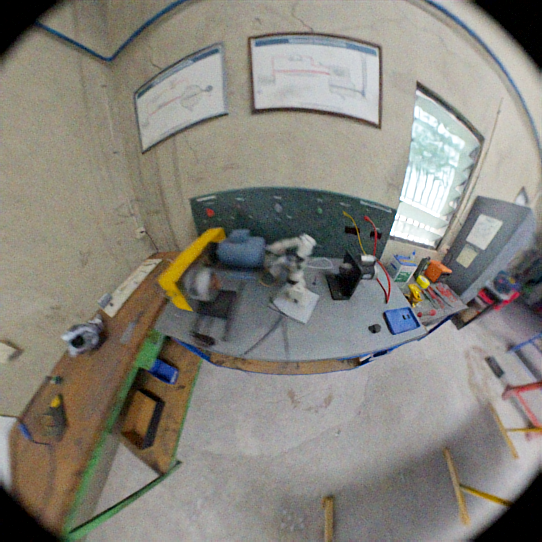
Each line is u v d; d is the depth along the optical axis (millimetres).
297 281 497
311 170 551
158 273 727
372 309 444
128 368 243
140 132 318
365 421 389
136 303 503
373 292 520
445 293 458
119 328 356
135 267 807
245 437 436
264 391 773
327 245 722
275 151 506
